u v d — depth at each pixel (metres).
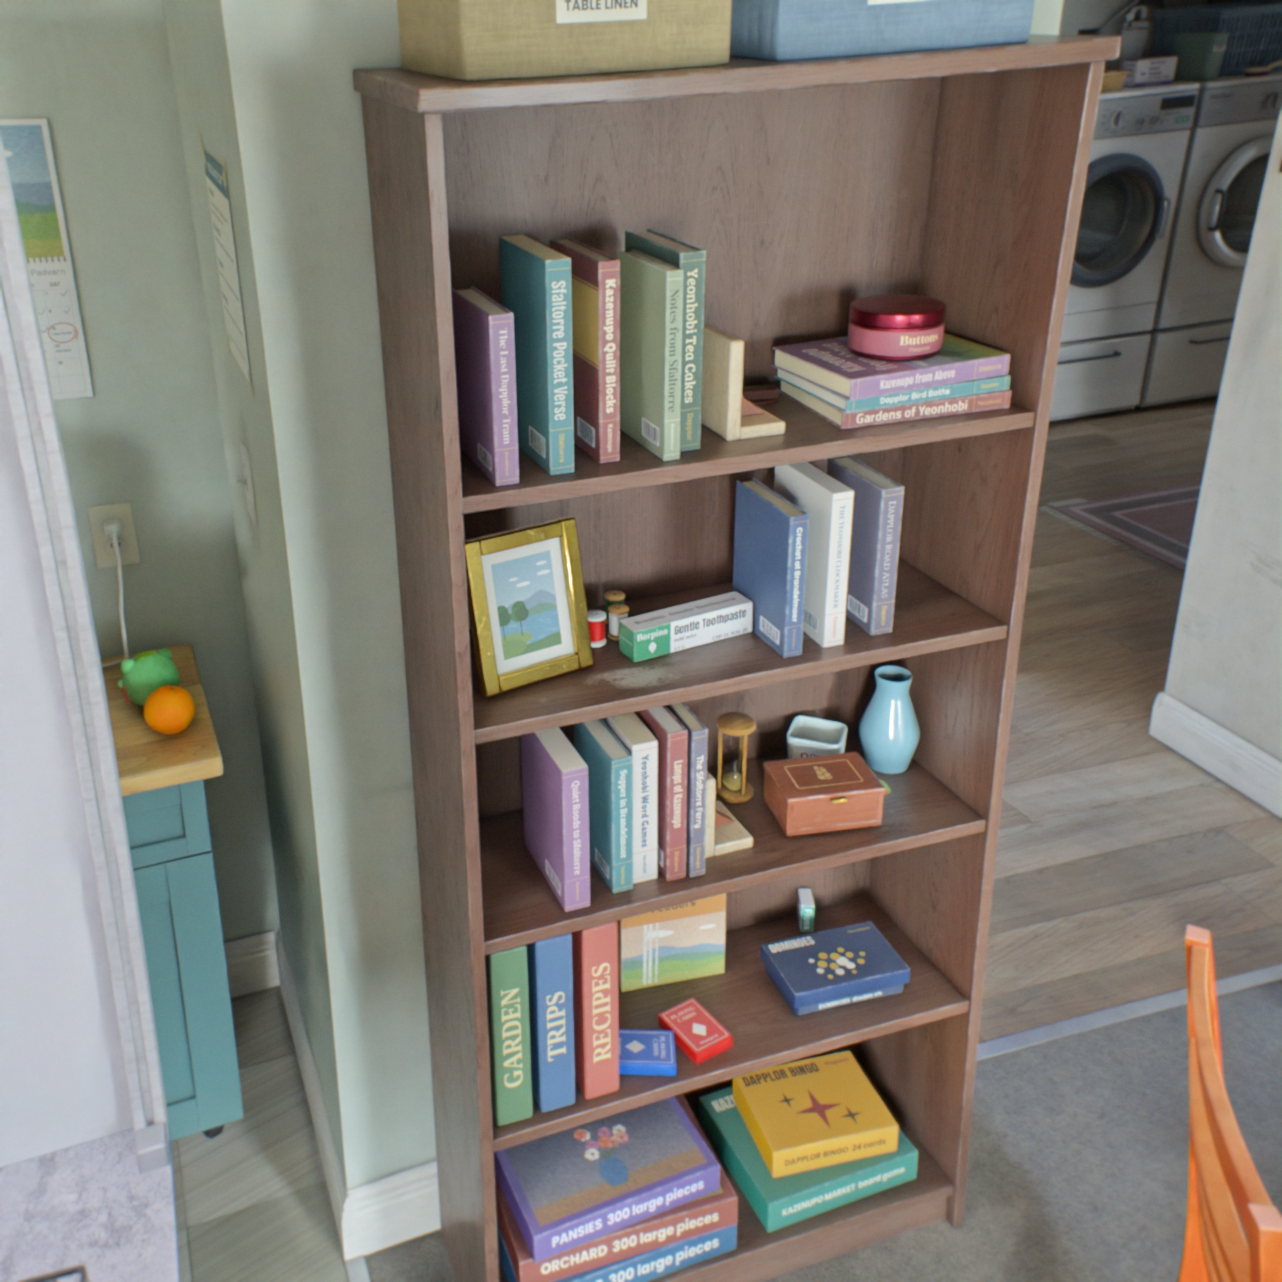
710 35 1.441
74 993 1.322
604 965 1.840
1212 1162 1.405
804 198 1.802
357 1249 2.218
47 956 1.298
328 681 1.850
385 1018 2.093
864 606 1.826
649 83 1.384
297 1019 2.554
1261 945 2.870
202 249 2.151
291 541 1.758
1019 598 1.823
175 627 2.450
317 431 1.716
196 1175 2.380
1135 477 5.352
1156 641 4.091
